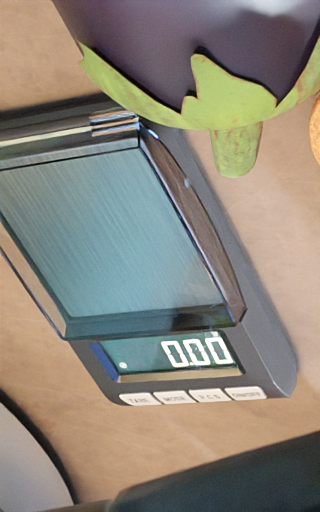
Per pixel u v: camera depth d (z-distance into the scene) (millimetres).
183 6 223
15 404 469
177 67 239
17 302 422
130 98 253
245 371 385
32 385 456
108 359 401
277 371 387
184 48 233
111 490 496
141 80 247
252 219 362
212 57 236
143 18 228
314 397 416
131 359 401
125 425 459
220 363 390
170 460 468
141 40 234
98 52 247
